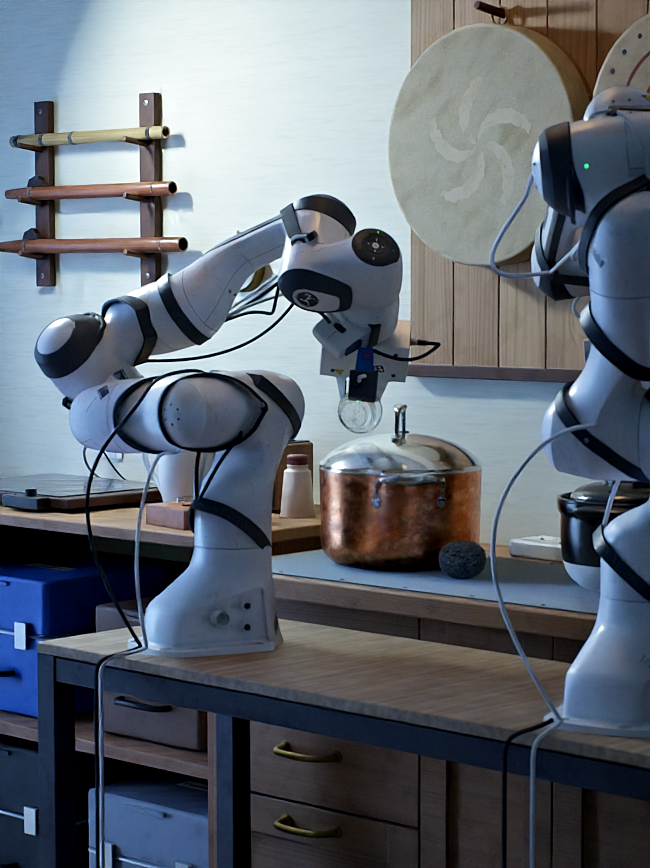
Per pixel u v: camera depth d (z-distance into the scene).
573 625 3.023
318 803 3.414
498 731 2.566
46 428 4.612
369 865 3.360
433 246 3.753
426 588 3.259
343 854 3.395
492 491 3.810
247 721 3.422
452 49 3.699
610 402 2.571
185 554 4.346
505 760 2.513
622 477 2.621
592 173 2.535
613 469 2.609
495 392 3.792
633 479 2.622
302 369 4.100
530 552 3.605
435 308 3.850
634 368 2.540
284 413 3.139
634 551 2.591
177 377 3.124
